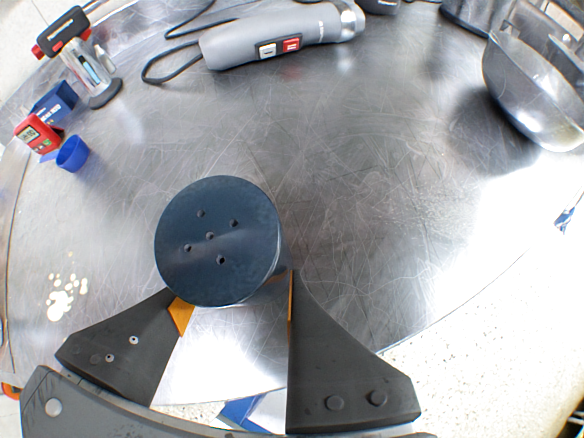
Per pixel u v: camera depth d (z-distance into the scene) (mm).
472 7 243
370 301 135
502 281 871
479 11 239
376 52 235
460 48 254
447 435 597
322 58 230
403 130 184
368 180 166
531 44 328
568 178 155
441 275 136
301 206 162
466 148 175
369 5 274
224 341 130
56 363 114
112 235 162
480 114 192
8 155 255
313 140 183
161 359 67
